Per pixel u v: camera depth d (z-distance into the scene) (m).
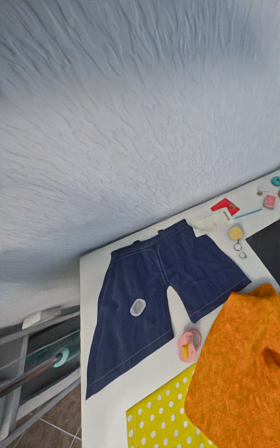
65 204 0.192
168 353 0.221
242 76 0.169
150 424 0.181
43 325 0.541
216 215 0.370
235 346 0.220
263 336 0.226
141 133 0.165
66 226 0.227
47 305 0.480
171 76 0.135
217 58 0.142
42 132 0.123
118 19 0.095
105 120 0.138
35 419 0.419
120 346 0.222
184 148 0.215
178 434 0.176
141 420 0.182
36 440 0.595
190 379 0.203
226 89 0.172
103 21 0.093
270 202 0.383
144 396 0.196
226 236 0.338
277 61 0.175
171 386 0.199
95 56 0.103
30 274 0.285
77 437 0.599
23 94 0.101
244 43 0.142
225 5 0.115
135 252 0.305
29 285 0.317
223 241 0.331
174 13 0.105
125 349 0.217
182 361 0.206
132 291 0.262
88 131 0.138
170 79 0.137
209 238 0.331
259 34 0.143
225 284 0.272
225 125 0.218
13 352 0.471
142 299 0.255
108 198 0.222
